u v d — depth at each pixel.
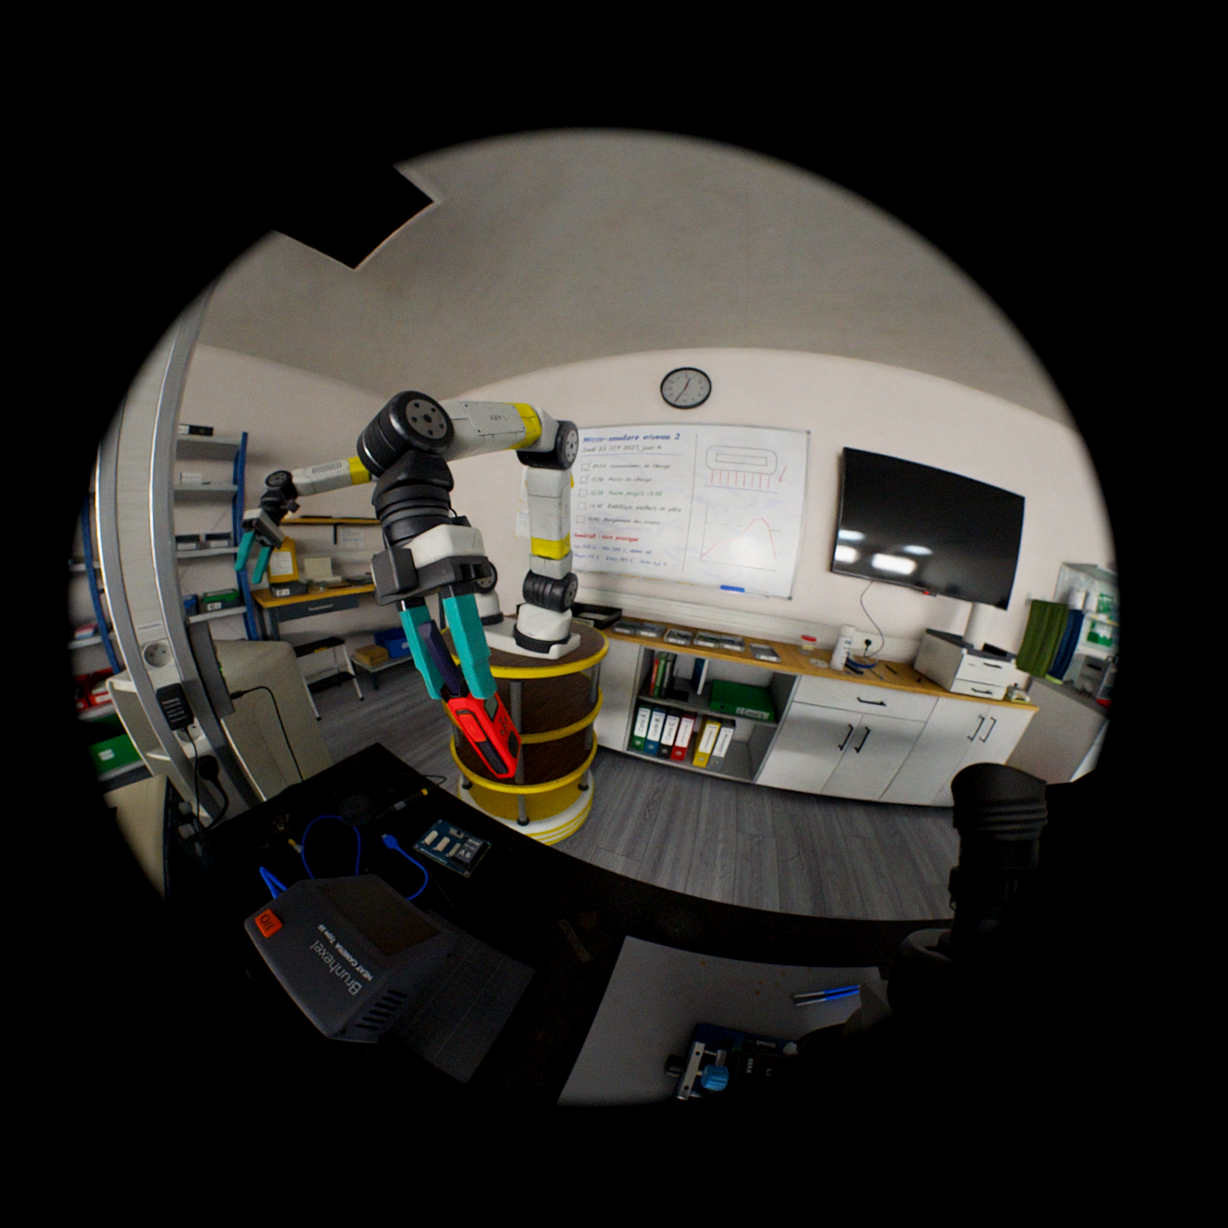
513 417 0.327
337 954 0.060
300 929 0.063
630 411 1.496
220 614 0.906
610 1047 0.102
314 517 1.489
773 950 0.194
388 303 0.789
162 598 0.174
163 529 0.161
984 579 0.828
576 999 0.156
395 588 0.192
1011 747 0.624
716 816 1.136
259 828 0.247
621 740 1.517
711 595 1.573
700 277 0.708
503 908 0.264
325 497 1.641
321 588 1.385
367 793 0.404
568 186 0.330
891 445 0.977
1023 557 0.714
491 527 2.058
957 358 0.526
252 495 1.151
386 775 0.460
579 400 1.591
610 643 1.417
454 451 0.268
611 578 1.784
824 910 0.586
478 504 2.064
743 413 1.264
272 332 0.672
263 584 1.356
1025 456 0.567
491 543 2.087
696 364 1.273
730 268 0.622
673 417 1.415
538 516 0.596
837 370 0.976
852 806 1.067
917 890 0.512
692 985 0.167
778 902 0.668
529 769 0.897
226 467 0.938
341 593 1.450
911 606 1.114
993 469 0.709
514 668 0.700
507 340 1.266
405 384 1.639
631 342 1.268
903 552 1.029
